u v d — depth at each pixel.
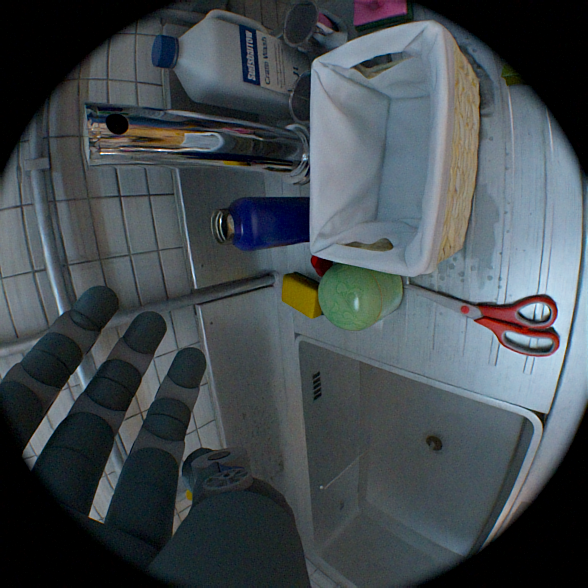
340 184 0.344
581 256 0.254
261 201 0.355
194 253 0.522
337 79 0.292
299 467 0.794
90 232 0.416
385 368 0.489
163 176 0.482
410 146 0.350
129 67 0.405
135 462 0.124
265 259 0.640
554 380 0.299
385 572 0.770
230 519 0.062
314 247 0.353
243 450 0.138
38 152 0.317
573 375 0.277
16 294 0.353
